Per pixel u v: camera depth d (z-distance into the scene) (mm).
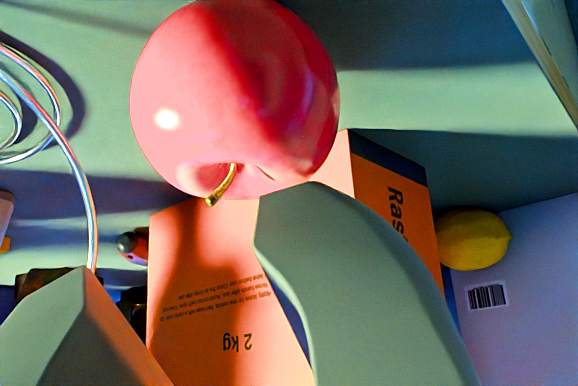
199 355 370
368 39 246
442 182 418
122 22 226
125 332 122
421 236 355
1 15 218
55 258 553
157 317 412
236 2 190
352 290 74
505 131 342
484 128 336
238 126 178
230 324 356
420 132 336
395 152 362
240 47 178
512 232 482
